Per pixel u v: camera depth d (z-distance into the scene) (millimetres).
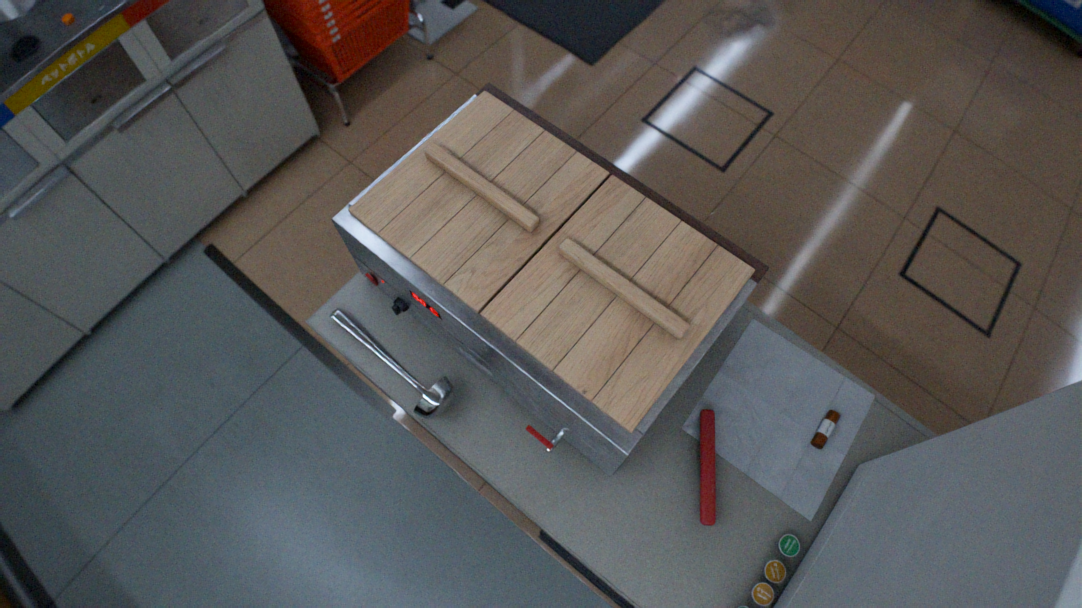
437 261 954
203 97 1776
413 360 1132
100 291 1877
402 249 961
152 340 1967
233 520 1743
